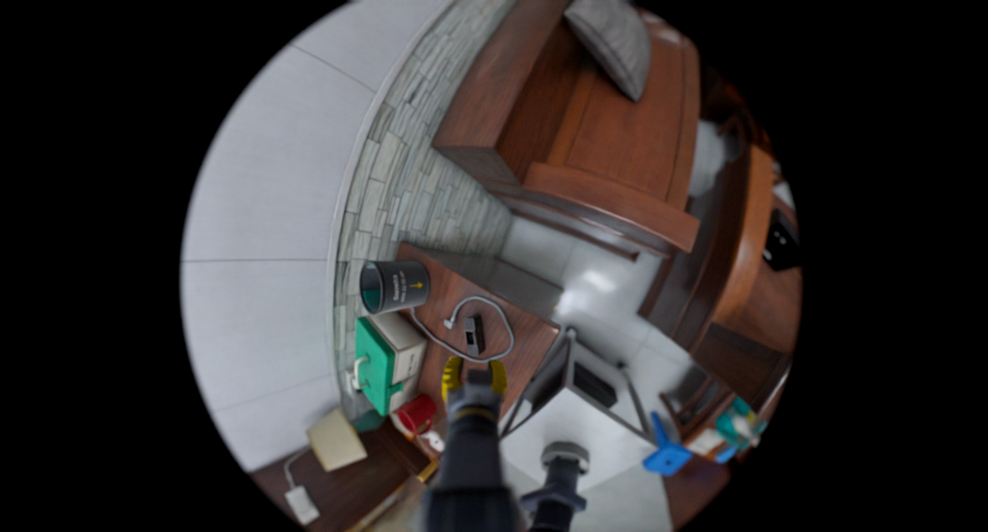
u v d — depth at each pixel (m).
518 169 0.449
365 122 0.250
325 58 0.113
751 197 0.189
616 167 0.472
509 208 0.976
